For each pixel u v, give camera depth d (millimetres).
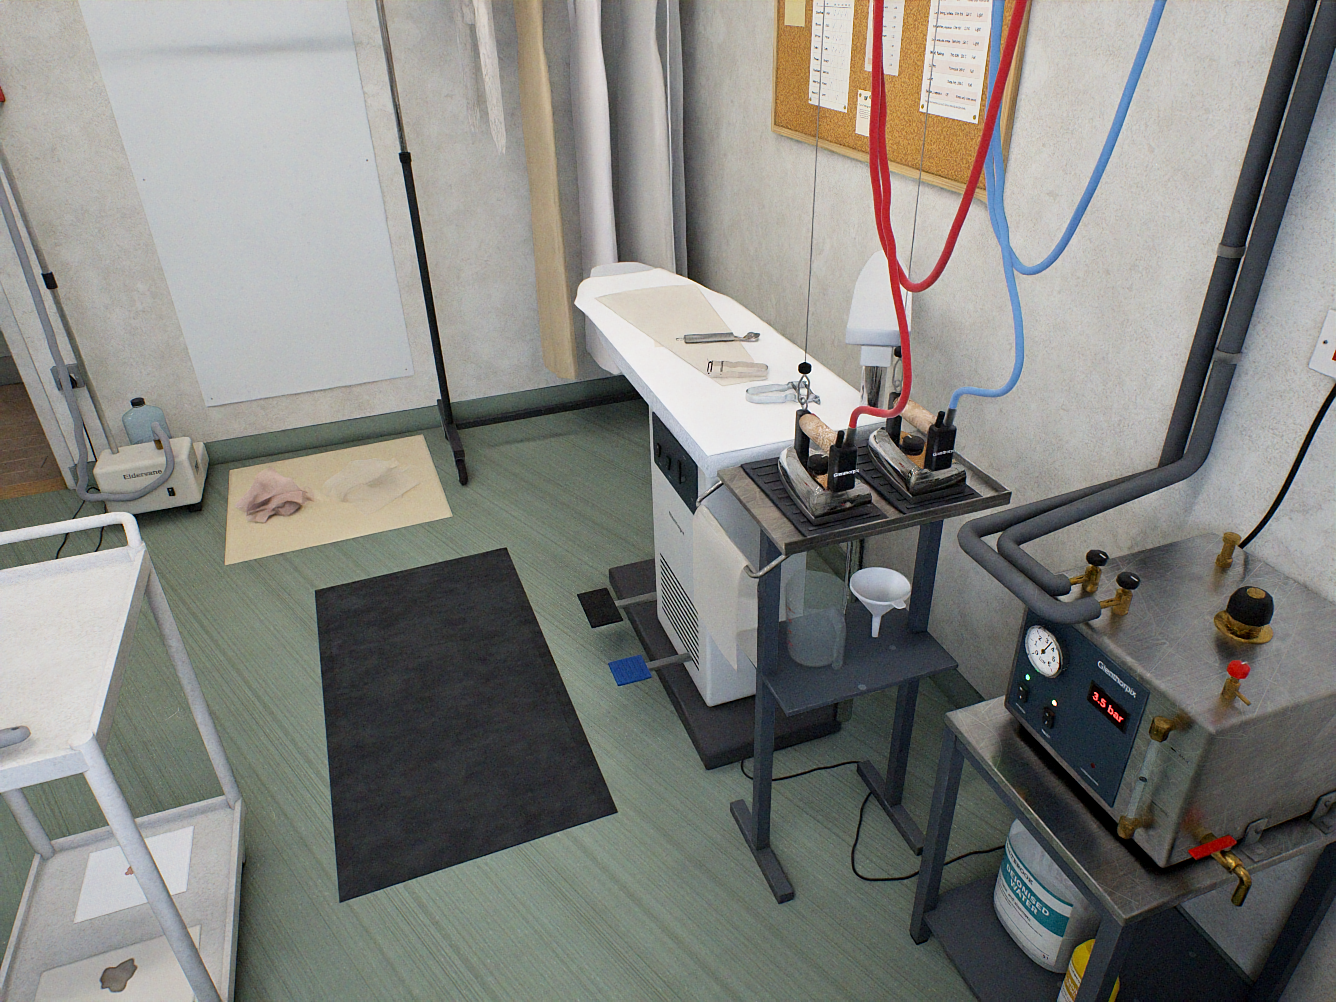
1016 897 1642
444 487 3433
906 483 1501
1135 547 1678
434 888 1934
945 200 2010
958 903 1753
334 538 3141
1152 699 1176
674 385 1962
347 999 1730
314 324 3518
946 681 2371
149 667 2581
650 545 3051
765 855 1947
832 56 2309
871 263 2090
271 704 2436
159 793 2180
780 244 2825
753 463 1638
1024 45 1693
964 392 1394
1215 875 1231
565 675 2503
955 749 1515
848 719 2238
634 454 3621
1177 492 1563
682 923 1847
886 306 1830
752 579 1490
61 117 2951
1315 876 1397
